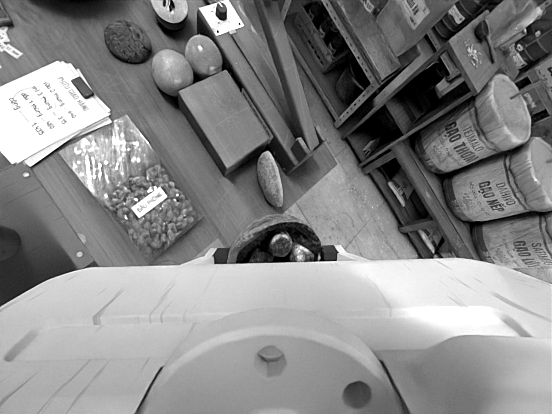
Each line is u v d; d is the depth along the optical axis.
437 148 1.268
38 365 0.054
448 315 0.072
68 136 0.359
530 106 1.988
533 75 1.887
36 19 0.377
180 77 0.393
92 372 0.052
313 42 1.476
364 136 1.615
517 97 1.140
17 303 0.078
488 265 0.095
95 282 0.091
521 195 1.103
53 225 0.914
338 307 0.073
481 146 1.123
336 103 1.545
